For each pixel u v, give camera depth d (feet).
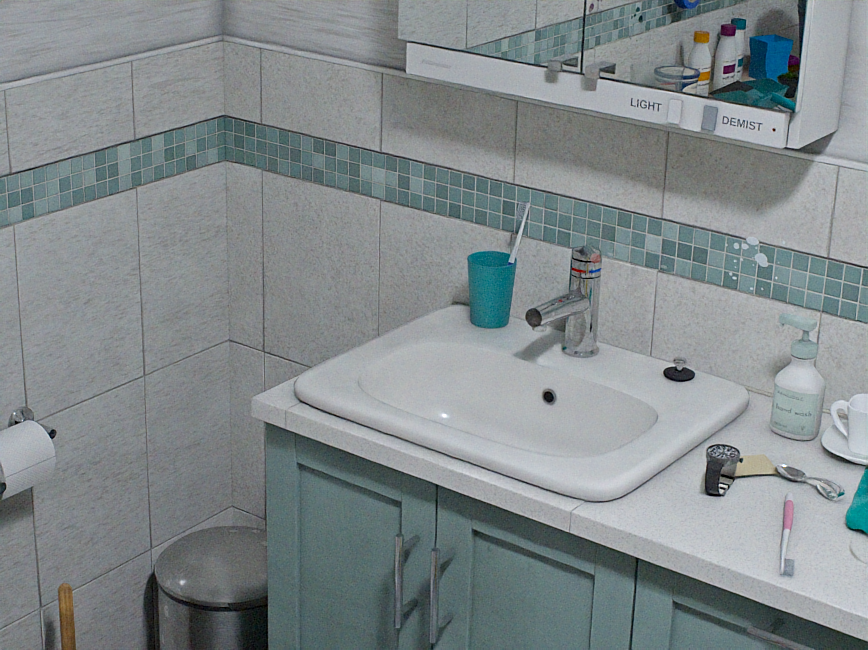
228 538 9.476
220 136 9.329
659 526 6.524
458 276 8.635
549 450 7.831
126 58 8.606
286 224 9.264
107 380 9.072
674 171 7.693
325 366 7.687
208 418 9.834
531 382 7.854
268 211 9.319
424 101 8.446
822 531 6.523
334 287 9.182
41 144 8.290
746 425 7.409
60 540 9.076
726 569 6.250
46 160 8.342
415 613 7.408
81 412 8.970
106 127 8.617
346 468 7.410
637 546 6.470
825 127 7.067
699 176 7.622
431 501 7.157
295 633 7.930
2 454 8.125
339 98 8.775
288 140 9.078
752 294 7.656
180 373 9.540
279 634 8.001
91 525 9.245
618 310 8.099
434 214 8.618
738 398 7.484
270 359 9.646
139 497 9.511
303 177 9.087
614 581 6.681
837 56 6.988
